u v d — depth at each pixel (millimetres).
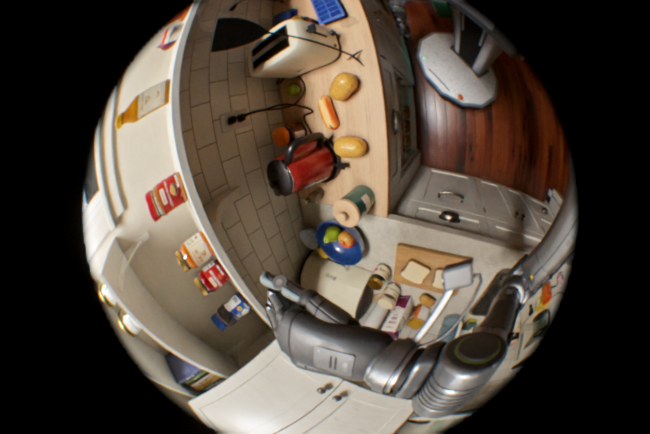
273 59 334
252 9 248
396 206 773
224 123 469
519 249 306
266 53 339
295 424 164
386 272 694
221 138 483
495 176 863
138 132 195
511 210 530
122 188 185
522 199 588
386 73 469
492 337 54
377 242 703
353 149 500
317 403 272
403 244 618
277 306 171
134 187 237
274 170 503
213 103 408
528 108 302
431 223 554
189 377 184
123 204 196
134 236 247
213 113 424
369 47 339
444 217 595
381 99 427
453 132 965
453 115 896
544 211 373
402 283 696
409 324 663
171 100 164
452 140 1001
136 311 117
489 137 771
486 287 444
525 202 546
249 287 699
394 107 561
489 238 413
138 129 190
